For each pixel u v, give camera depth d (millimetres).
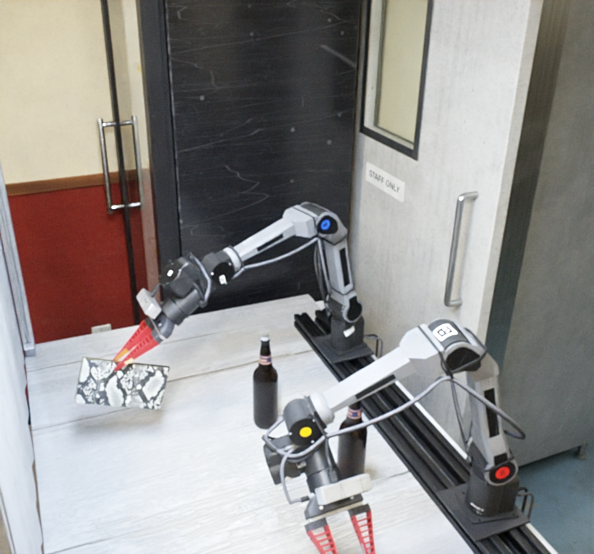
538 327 2130
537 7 1399
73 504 1355
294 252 1514
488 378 1123
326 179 2080
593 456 2644
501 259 1813
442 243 1818
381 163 2040
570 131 1831
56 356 1827
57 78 2266
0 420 930
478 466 1256
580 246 2046
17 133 2289
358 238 2260
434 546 1272
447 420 1946
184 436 1542
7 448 957
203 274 1468
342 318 1736
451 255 1699
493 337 1935
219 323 1990
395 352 1100
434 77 1725
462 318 1792
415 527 1312
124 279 2677
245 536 1288
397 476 1435
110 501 1364
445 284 1838
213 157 1902
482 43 1538
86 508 1346
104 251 2593
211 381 1732
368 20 1961
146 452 1493
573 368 2296
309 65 1899
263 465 1461
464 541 1280
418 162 1857
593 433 2519
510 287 1874
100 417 1599
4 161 2311
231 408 1635
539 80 1608
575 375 2318
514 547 1251
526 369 2196
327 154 2044
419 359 1065
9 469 954
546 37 1563
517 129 1515
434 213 1828
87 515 1330
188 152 1866
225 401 1659
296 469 1121
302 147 2000
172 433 1551
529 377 2220
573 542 2267
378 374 1083
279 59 1857
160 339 1410
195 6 1710
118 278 2665
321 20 1858
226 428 1569
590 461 2619
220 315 2032
